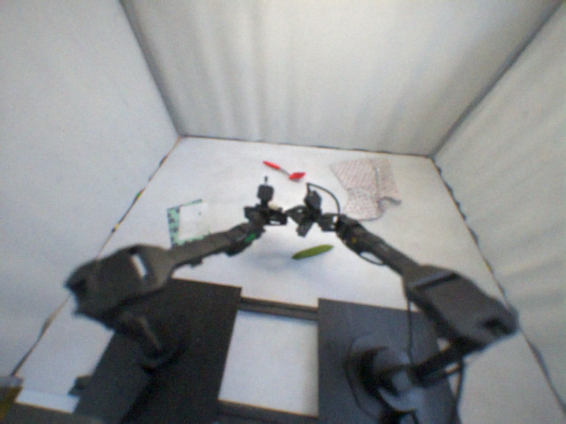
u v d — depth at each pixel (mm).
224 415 523
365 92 981
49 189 641
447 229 909
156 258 346
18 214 567
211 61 959
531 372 606
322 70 931
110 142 828
